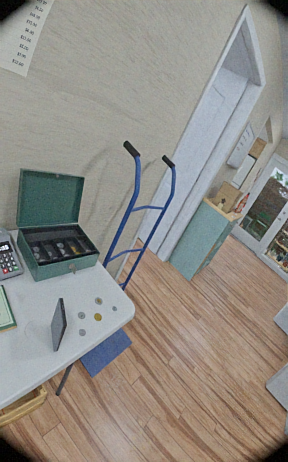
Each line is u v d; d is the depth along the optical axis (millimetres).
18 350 461
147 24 697
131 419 1104
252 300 3058
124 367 1344
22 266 653
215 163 2162
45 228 767
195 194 2310
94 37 599
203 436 1192
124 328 1592
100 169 958
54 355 497
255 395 1646
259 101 2029
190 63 985
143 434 1065
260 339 2354
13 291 570
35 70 537
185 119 1239
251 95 1886
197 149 2228
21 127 601
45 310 580
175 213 2440
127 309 739
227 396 1522
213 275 3062
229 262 3804
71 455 833
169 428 1153
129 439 1014
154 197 1471
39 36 489
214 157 2151
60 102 648
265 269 4611
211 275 3030
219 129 2063
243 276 3617
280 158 4569
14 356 446
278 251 6657
